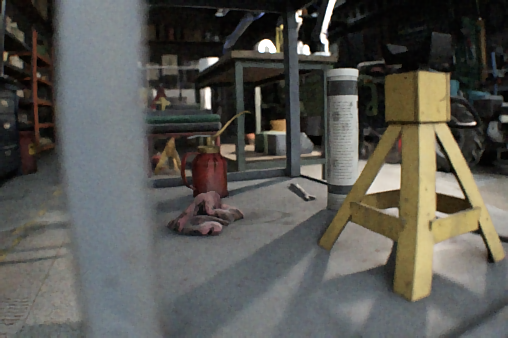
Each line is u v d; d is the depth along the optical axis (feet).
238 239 1.505
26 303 2.484
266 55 5.509
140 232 0.376
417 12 17.221
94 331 0.364
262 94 27.815
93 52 0.345
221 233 1.592
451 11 12.724
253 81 9.182
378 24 20.293
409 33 18.021
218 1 2.768
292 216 1.826
